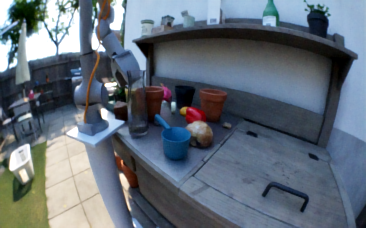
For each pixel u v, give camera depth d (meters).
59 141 1.732
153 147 0.410
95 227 0.785
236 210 0.226
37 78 2.449
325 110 0.412
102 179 0.420
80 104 0.349
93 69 0.313
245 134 0.533
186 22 0.662
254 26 0.422
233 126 0.599
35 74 2.347
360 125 0.273
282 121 0.572
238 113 0.723
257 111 0.650
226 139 0.492
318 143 0.442
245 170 0.335
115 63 0.432
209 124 0.602
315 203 0.197
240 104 0.704
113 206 0.474
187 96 0.724
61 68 3.169
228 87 0.768
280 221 0.187
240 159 0.380
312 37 0.289
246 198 0.252
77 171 1.283
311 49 0.383
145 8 1.054
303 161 0.354
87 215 0.853
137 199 0.922
